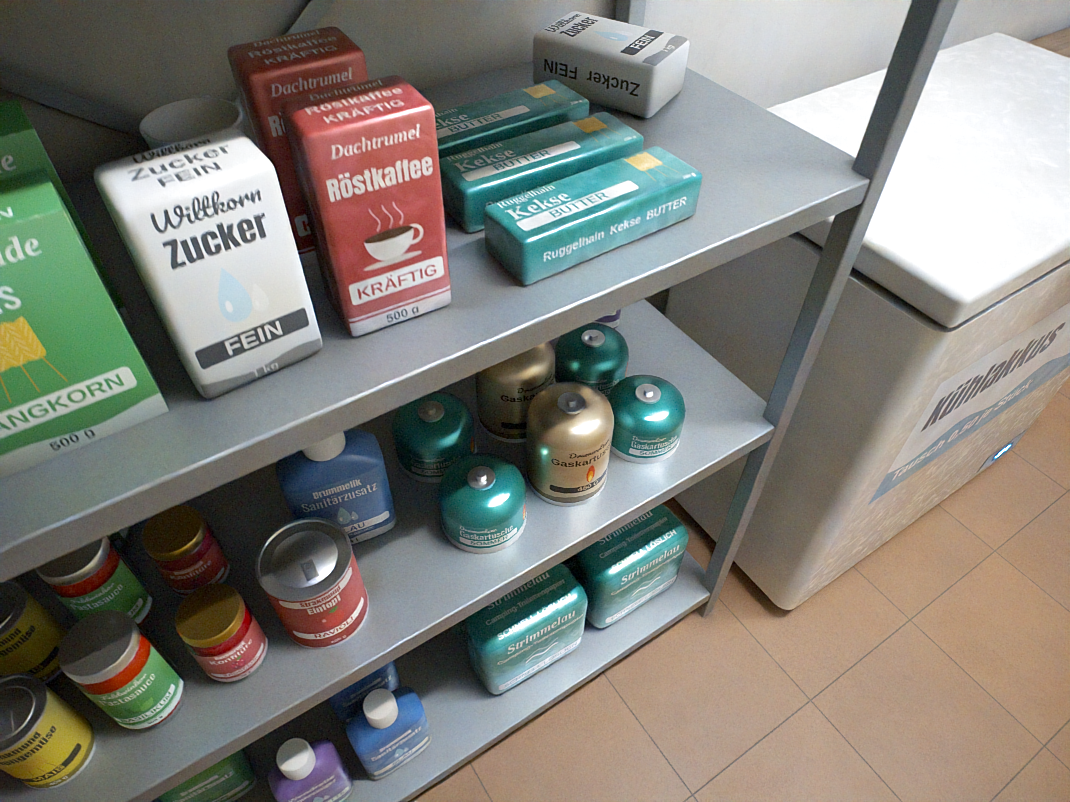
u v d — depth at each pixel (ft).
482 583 2.885
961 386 3.601
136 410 1.678
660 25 3.477
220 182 1.444
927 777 4.231
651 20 3.429
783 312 3.664
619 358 3.434
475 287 2.070
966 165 3.496
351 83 1.831
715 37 3.723
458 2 2.850
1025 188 3.359
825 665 4.687
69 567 2.380
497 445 3.369
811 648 4.765
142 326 1.940
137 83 2.407
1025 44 4.553
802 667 4.677
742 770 4.250
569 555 3.060
